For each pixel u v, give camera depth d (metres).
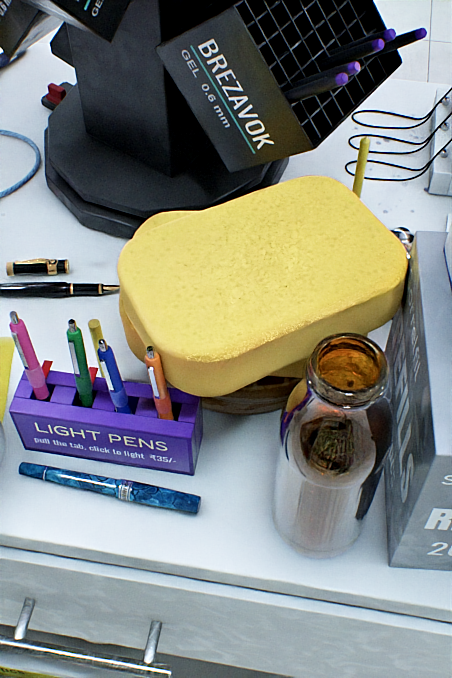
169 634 0.713
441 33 2.458
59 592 0.671
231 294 0.556
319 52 0.624
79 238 0.782
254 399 0.641
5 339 0.712
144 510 0.619
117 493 0.614
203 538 0.606
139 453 0.619
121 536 0.607
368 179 0.827
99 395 0.608
